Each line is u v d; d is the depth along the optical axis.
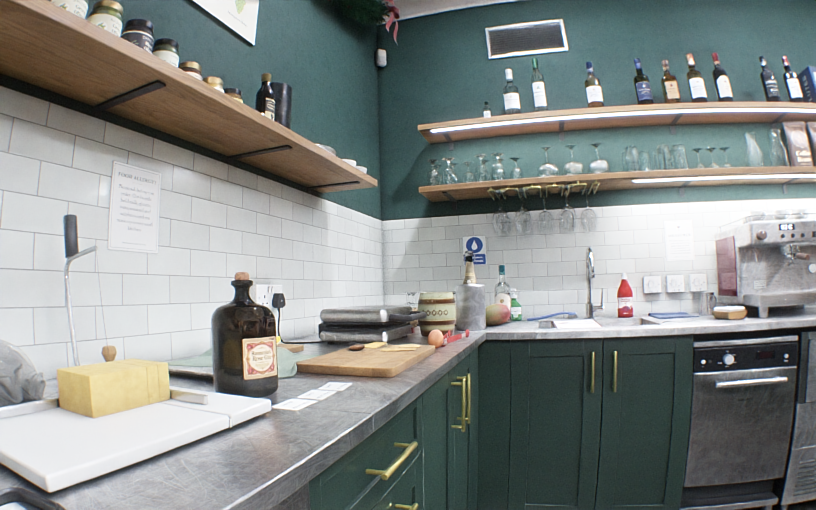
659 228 2.031
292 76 1.676
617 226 2.105
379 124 2.585
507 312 1.900
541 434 1.615
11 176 0.665
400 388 0.760
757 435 1.333
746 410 1.361
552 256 2.211
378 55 2.542
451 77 2.451
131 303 0.942
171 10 1.051
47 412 0.453
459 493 1.346
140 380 0.527
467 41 2.428
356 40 2.310
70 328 0.632
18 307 0.676
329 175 1.599
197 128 1.055
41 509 0.255
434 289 2.411
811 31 1.705
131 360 0.583
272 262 1.506
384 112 2.579
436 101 2.474
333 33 2.036
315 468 0.445
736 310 1.495
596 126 2.131
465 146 2.405
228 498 0.327
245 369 0.669
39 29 0.529
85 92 0.775
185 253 1.120
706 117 1.880
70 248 0.634
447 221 2.407
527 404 1.635
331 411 0.615
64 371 0.474
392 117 2.560
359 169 1.725
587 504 1.521
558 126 2.158
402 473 0.804
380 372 0.863
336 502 0.561
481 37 2.401
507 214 2.300
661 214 2.030
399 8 2.532
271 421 0.560
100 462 0.333
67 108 0.775
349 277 2.089
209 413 0.515
